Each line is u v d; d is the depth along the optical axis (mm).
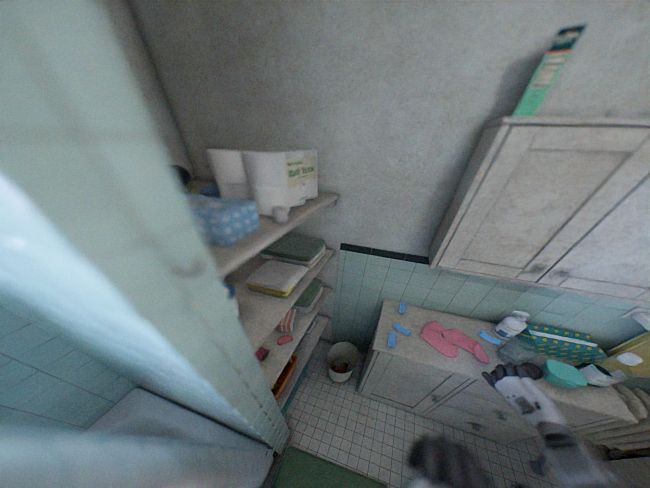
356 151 746
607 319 848
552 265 633
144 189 192
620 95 492
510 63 513
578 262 600
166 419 938
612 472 453
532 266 648
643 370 847
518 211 570
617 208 497
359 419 1236
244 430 769
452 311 1082
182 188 616
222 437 884
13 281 313
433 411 1121
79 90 141
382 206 846
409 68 572
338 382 1420
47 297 310
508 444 1093
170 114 870
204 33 665
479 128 606
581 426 790
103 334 367
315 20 570
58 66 131
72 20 131
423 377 936
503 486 1011
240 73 704
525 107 477
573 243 573
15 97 120
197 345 311
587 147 449
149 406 977
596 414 717
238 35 641
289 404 1198
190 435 901
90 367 853
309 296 1028
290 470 1034
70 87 137
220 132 859
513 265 670
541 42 479
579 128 435
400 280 1058
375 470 1047
